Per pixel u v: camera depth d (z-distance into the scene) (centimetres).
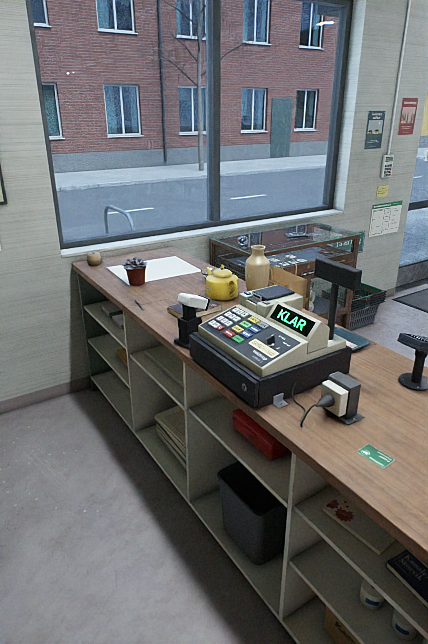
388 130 405.2
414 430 138.8
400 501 113.8
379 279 470.7
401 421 142.8
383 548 130.7
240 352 154.2
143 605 185.8
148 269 278.8
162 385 217.9
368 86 375.9
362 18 352.3
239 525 189.0
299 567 153.8
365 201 420.3
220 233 347.2
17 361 296.9
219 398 204.4
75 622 179.7
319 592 145.8
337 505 144.9
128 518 225.4
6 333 287.0
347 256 351.0
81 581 195.3
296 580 164.0
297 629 165.2
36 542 213.0
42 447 272.9
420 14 379.5
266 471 163.2
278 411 147.7
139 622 179.7
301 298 176.6
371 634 134.1
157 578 196.5
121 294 241.4
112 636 174.9
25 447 272.9
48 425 291.8
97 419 297.3
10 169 257.4
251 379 146.0
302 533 155.3
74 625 178.7
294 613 170.4
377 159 410.1
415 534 104.9
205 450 212.7
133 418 262.7
